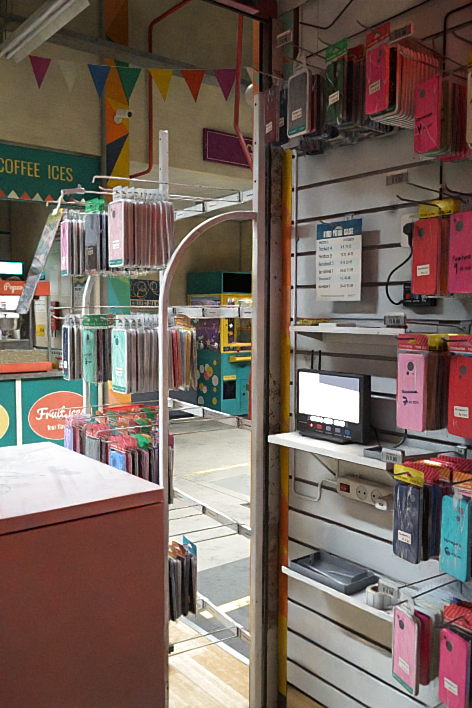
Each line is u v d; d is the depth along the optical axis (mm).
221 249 9461
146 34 5811
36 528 792
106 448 2057
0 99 5068
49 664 809
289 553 2107
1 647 771
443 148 1446
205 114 6247
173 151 6053
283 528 2123
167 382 1808
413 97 1543
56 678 816
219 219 1858
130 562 872
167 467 1824
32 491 877
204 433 7693
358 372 1848
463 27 1563
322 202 1930
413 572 1727
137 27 5752
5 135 5107
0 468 1004
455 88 1446
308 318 1849
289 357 2068
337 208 1885
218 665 2660
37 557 791
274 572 2137
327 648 1989
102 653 854
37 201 5294
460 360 1387
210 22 6221
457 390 1397
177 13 5993
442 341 1453
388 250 1749
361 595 1745
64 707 825
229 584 3448
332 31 1891
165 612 1850
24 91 5178
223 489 5283
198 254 9219
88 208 2032
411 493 1464
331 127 1651
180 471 5869
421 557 1485
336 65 1589
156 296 8835
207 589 3385
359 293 1780
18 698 787
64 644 820
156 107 5916
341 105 1577
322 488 1979
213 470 5907
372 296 1798
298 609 2084
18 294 5263
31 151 5239
